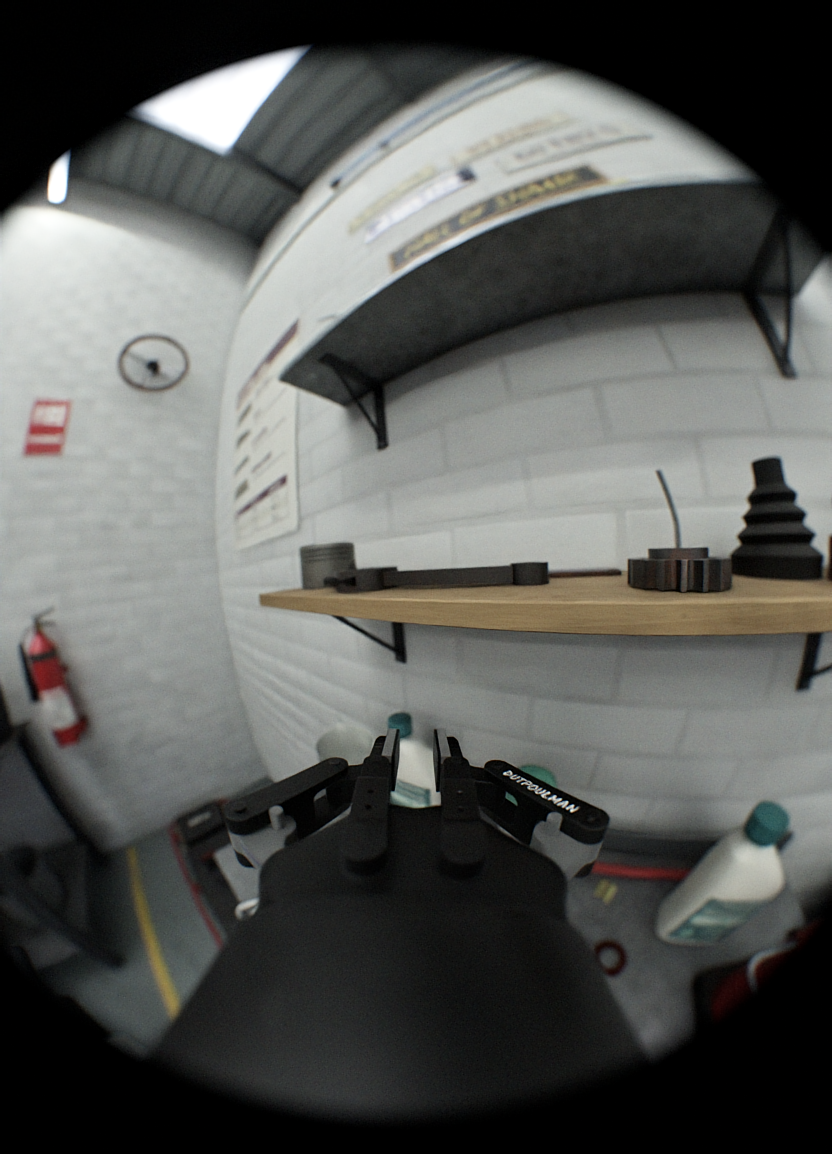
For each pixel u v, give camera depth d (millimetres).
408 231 300
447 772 92
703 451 157
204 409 1042
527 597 145
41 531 462
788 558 61
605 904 129
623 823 231
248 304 932
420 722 468
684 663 199
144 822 646
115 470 723
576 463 262
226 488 1022
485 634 372
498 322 253
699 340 112
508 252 136
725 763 142
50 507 486
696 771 170
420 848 52
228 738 1164
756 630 55
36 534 443
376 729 555
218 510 1128
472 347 307
